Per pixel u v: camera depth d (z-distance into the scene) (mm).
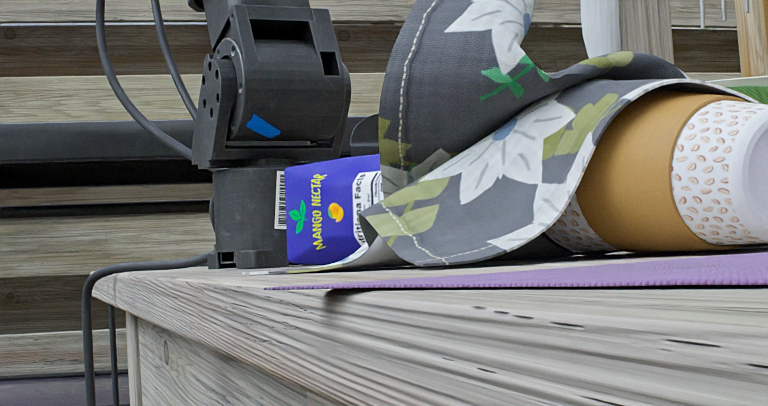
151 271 814
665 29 1185
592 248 437
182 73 2637
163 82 2506
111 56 2595
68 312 2535
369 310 210
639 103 402
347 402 227
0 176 2093
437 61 438
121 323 2565
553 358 138
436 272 353
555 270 260
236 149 698
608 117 393
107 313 2558
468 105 437
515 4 444
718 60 3025
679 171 373
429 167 466
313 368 252
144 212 1911
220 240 707
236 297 339
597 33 1111
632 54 445
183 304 451
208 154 698
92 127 1594
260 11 697
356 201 547
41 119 2430
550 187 408
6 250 2393
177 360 763
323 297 243
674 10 2863
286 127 693
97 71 2584
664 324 115
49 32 2559
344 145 1687
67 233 2431
